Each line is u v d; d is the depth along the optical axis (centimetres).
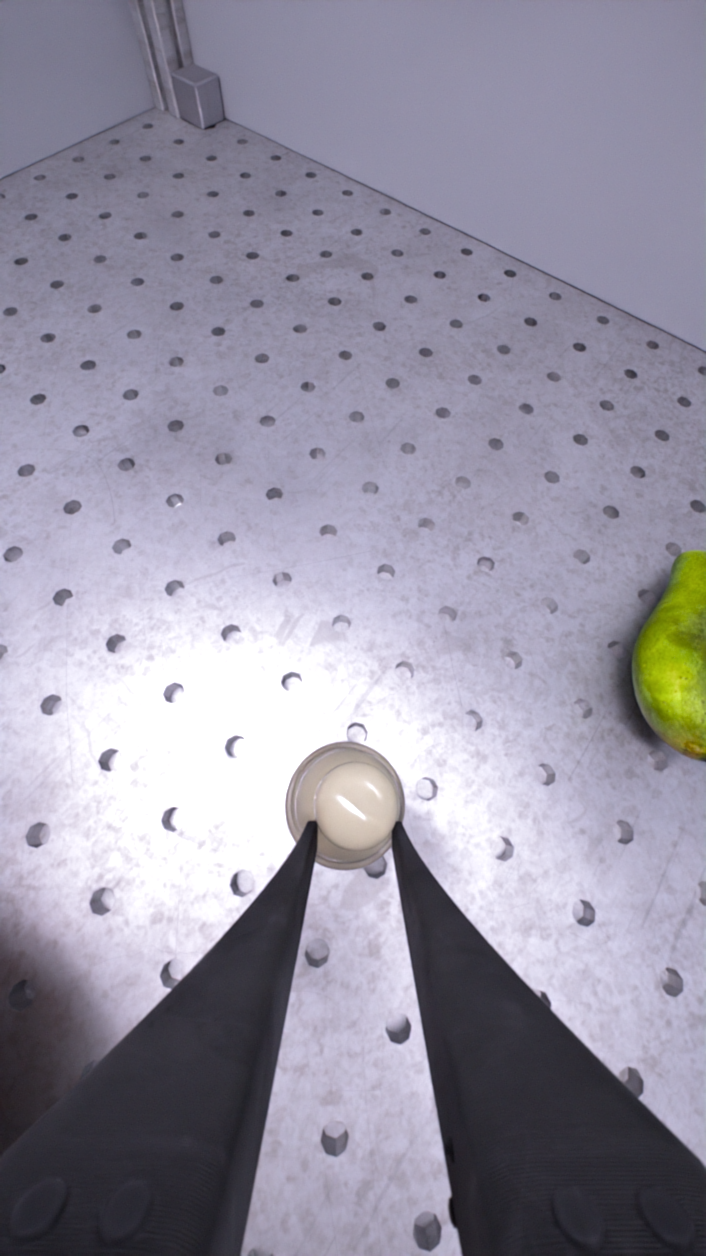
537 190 39.1
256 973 7.4
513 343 39.4
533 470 34.2
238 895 23.0
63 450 32.9
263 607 29.0
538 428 35.8
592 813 25.2
